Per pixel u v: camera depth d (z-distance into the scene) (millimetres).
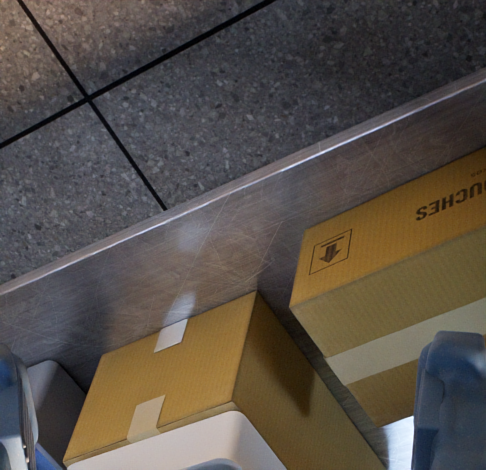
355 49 1354
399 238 1142
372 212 1217
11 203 1636
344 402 1502
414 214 1156
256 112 1446
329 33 1345
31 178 1594
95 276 1407
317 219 1277
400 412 1278
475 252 1086
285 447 1316
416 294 1140
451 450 248
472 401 264
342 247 1205
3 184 1611
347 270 1164
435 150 1181
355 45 1351
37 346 1525
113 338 1487
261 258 1336
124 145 1522
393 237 1151
